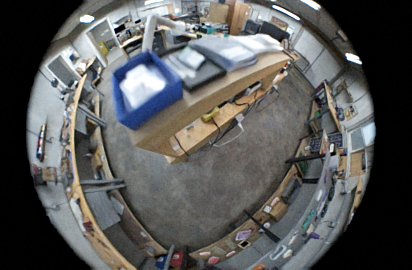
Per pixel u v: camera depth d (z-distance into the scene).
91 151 1.106
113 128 1.457
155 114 0.170
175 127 0.213
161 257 0.630
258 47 0.253
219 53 0.208
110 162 1.248
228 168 1.305
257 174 1.269
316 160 1.031
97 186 0.913
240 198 1.156
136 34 1.378
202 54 0.221
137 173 1.235
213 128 0.573
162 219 1.018
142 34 1.338
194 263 0.662
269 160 1.335
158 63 0.187
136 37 1.274
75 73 0.874
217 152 1.377
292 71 2.394
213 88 0.197
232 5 1.330
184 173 1.274
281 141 1.441
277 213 0.758
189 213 1.080
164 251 0.659
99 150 1.130
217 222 1.031
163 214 1.051
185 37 1.611
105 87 1.865
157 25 1.491
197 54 0.222
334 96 0.901
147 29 0.222
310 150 1.250
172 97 0.165
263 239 0.681
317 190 0.357
